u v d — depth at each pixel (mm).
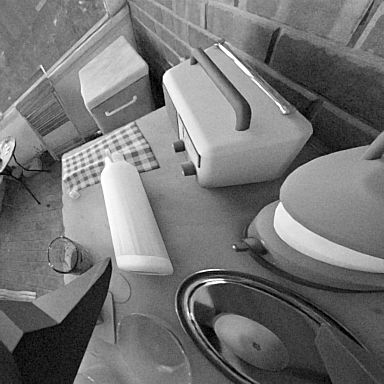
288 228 149
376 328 159
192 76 280
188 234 283
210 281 241
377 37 151
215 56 268
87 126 1649
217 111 230
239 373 192
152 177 367
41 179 2011
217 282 233
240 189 264
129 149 433
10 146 1471
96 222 413
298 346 176
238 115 194
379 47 152
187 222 291
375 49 154
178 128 315
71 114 1552
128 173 340
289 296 196
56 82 1309
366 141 184
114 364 275
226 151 208
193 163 279
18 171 1763
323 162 124
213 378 206
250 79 220
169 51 604
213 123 227
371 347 157
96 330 306
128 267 263
